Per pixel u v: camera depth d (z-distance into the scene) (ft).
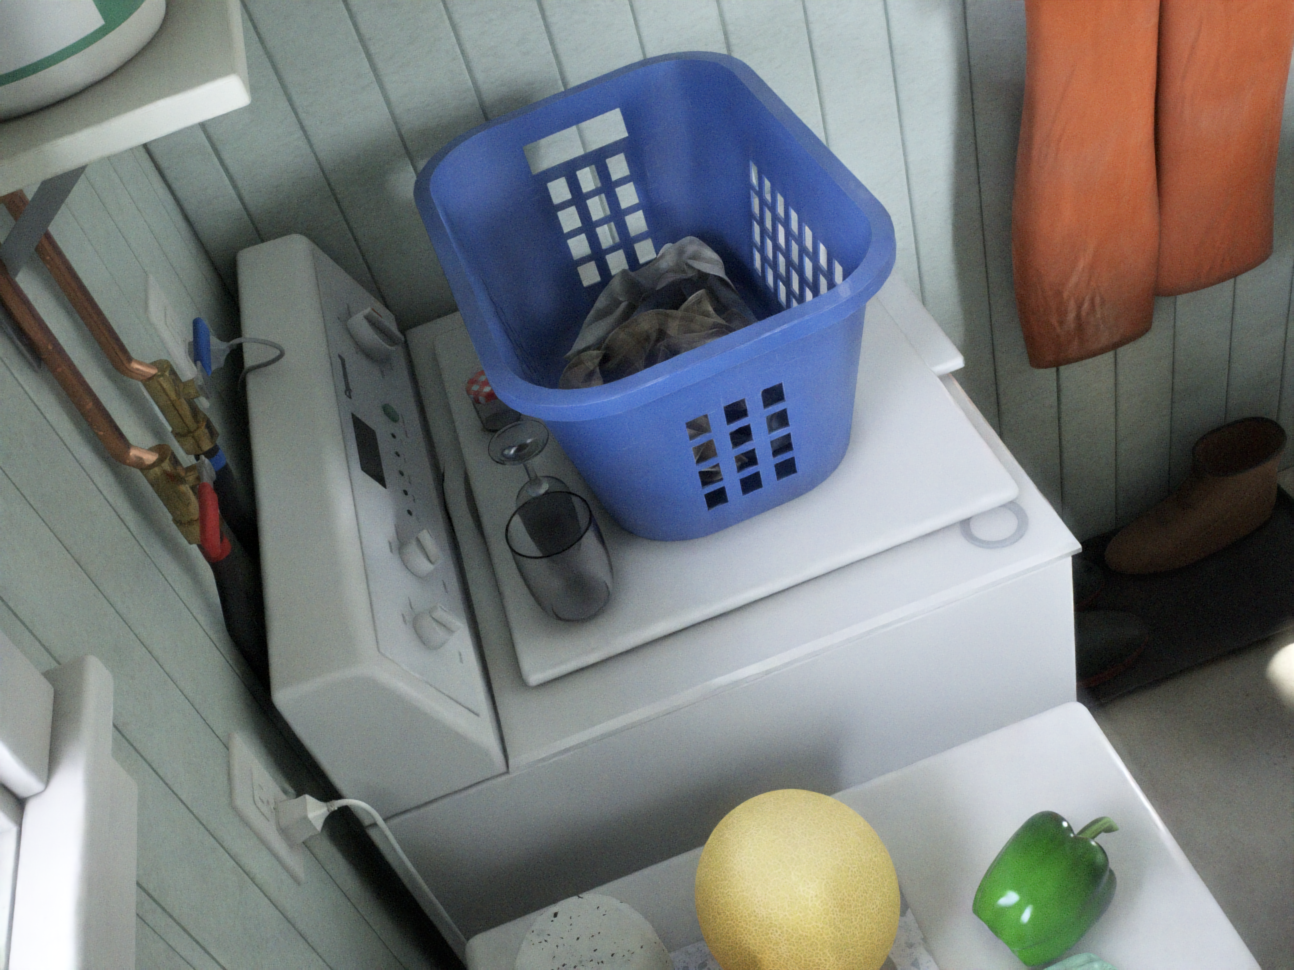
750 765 4.048
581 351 4.722
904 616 3.792
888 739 4.155
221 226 4.940
